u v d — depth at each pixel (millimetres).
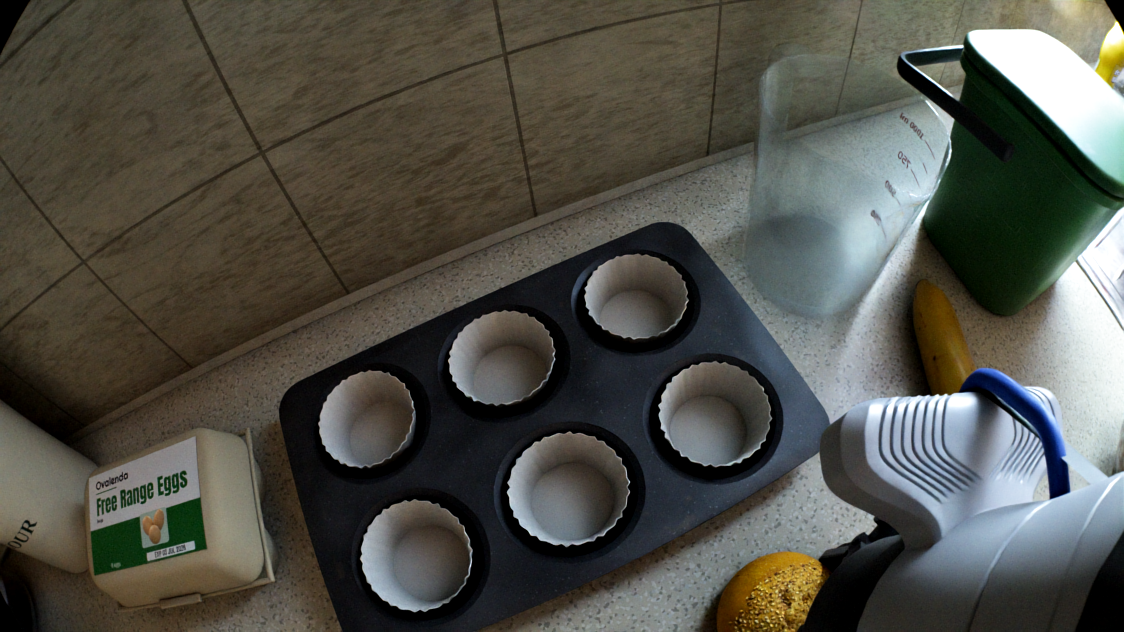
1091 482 76
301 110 272
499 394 353
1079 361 316
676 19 324
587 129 376
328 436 323
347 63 263
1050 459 91
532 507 313
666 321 370
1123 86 531
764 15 344
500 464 304
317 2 226
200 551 240
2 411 230
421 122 317
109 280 280
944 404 128
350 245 368
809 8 350
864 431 124
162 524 248
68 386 317
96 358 317
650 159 425
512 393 353
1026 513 86
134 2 168
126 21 173
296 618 283
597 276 364
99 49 174
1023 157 254
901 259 386
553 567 271
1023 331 339
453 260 418
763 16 344
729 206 425
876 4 364
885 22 385
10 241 208
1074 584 50
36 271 236
